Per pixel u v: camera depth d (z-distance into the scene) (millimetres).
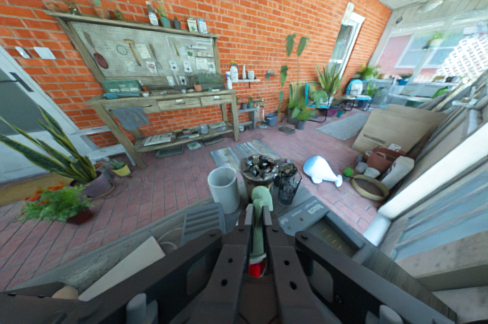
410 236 733
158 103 1353
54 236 962
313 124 2990
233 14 1748
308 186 1398
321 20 2558
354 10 2898
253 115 2576
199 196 1276
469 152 677
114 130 1278
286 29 2262
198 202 358
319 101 2620
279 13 2062
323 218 294
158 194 1290
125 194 1288
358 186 1321
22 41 1072
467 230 463
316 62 3076
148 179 1463
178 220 316
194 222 239
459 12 2932
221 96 1683
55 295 169
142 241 277
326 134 2533
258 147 2076
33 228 1008
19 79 1149
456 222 513
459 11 2932
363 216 1117
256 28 1991
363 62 4000
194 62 1753
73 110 1412
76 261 247
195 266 191
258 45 2137
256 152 1951
